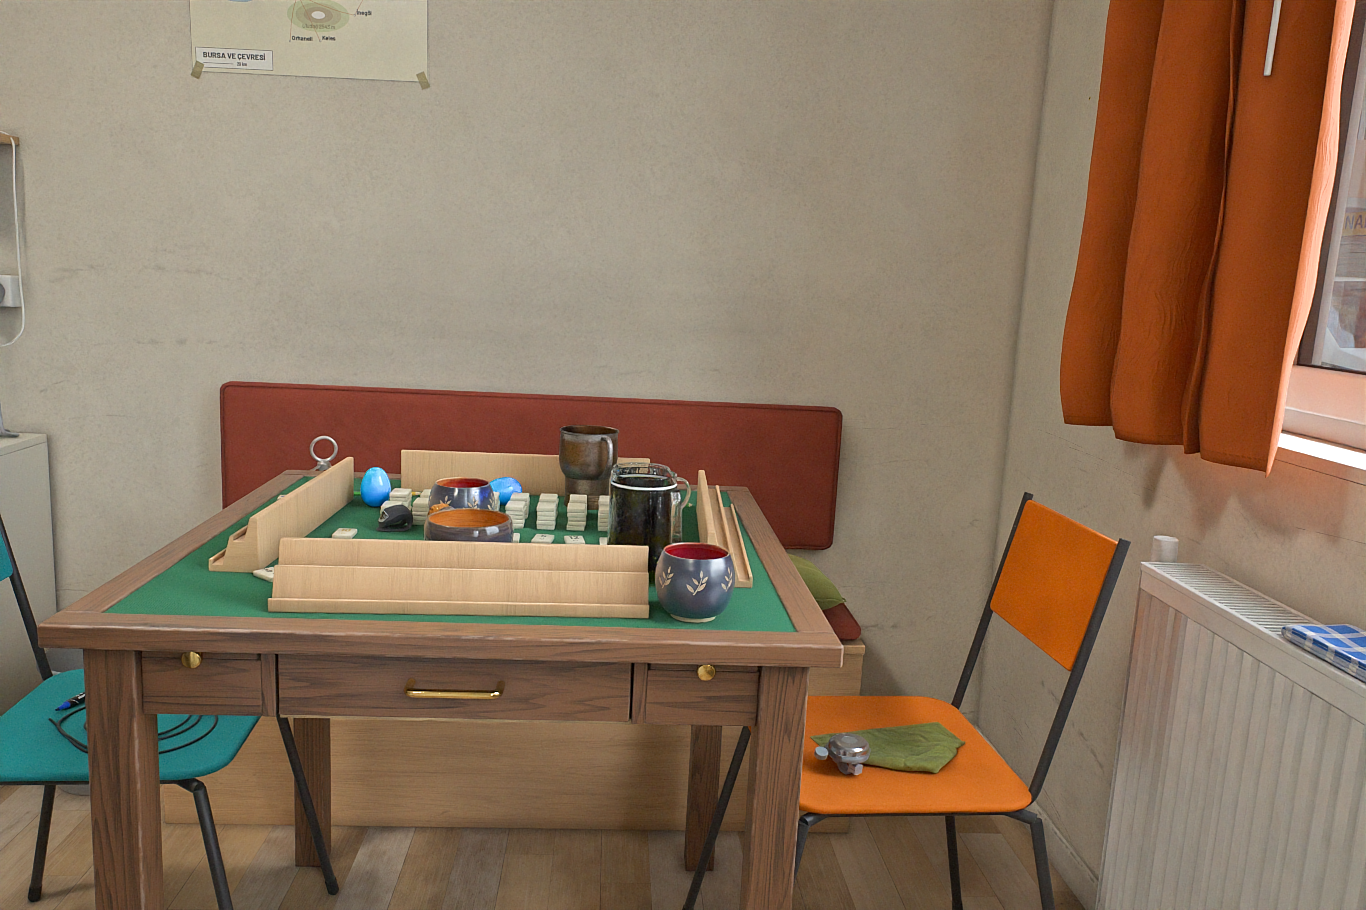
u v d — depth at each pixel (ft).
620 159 7.675
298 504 4.809
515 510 5.269
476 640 3.723
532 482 6.044
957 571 8.401
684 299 7.883
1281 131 4.333
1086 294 5.575
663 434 7.830
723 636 3.849
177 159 7.485
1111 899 5.478
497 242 7.725
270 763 6.939
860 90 7.694
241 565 4.335
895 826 7.414
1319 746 3.939
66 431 7.773
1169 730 4.973
